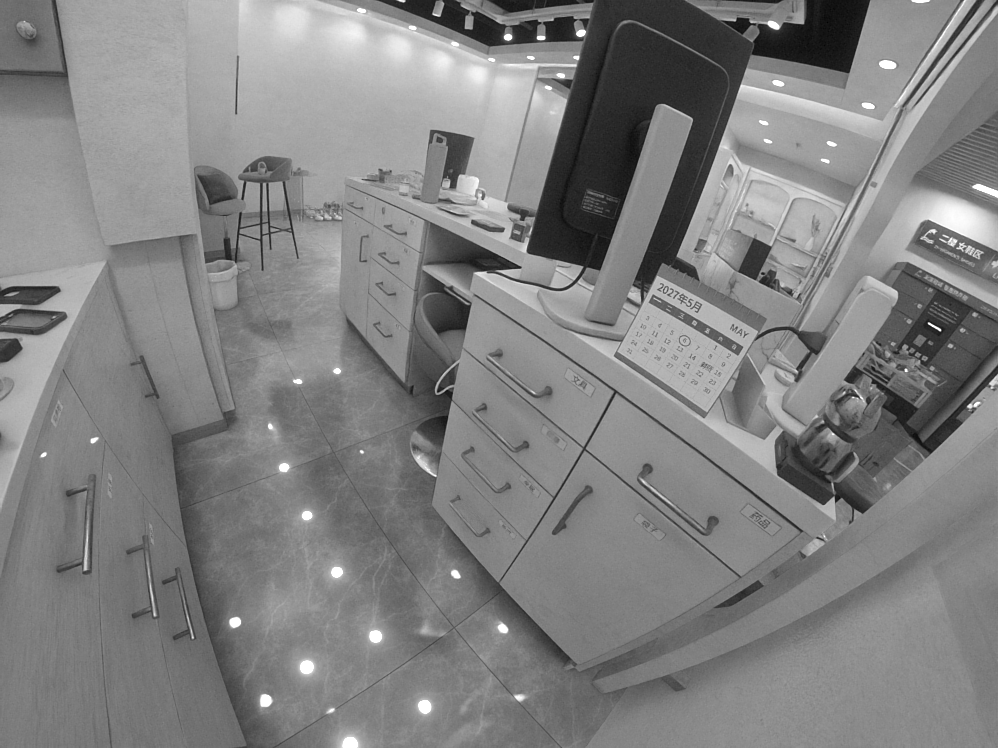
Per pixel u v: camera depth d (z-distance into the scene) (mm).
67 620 211
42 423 279
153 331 824
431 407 1634
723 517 400
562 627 735
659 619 511
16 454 221
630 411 484
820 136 2395
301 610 771
